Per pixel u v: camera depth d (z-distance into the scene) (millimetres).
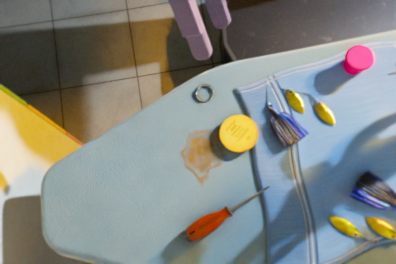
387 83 652
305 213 604
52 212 625
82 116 1561
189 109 659
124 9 1680
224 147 639
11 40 1663
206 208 614
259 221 606
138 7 1679
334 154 626
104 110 1564
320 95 652
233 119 639
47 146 897
